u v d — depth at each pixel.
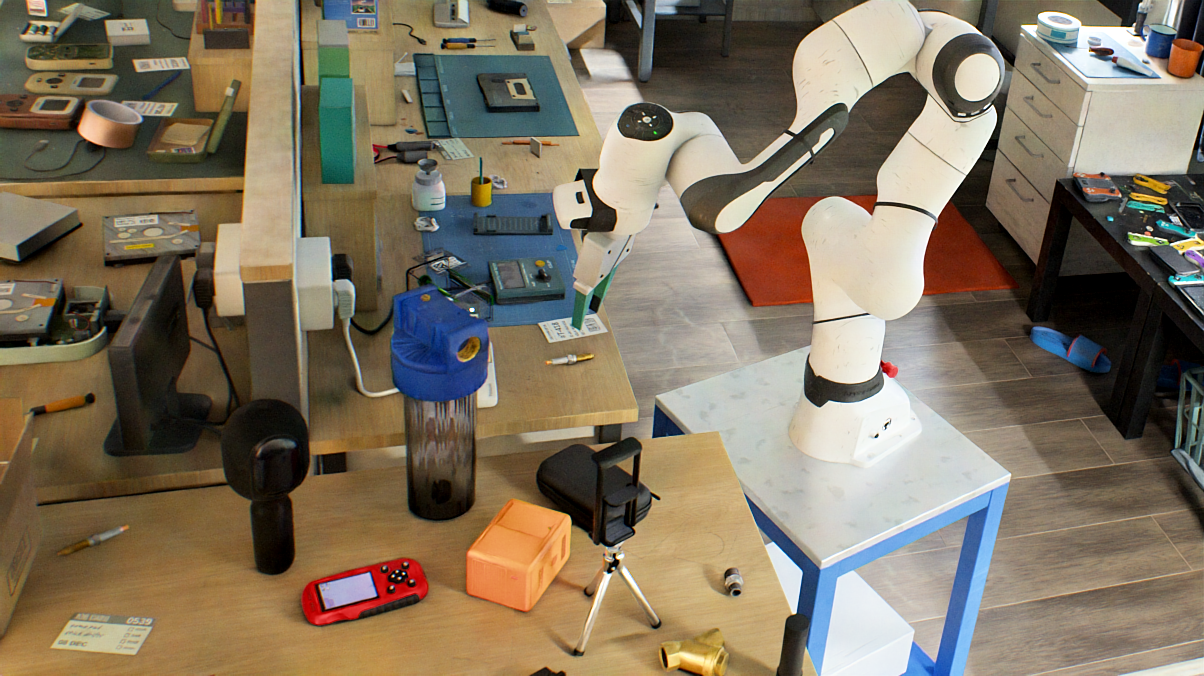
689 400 2.184
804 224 2.054
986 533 2.191
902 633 2.312
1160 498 3.289
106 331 1.954
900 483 2.089
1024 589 2.926
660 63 5.137
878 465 2.119
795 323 3.702
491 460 1.895
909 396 2.298
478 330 1.646
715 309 3.696
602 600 1.700
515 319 2.136
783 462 2.086
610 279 1.970
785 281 3.876
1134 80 3.813
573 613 1.673
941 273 4.070
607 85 4.878
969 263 4.153
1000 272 4.128
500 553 1.638
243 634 1.561
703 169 1.765
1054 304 4.032
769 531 2.002
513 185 2.577
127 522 1.681
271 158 1.893
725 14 5.213
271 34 2.255
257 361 1.721
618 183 1.752
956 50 1.836
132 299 2.065
